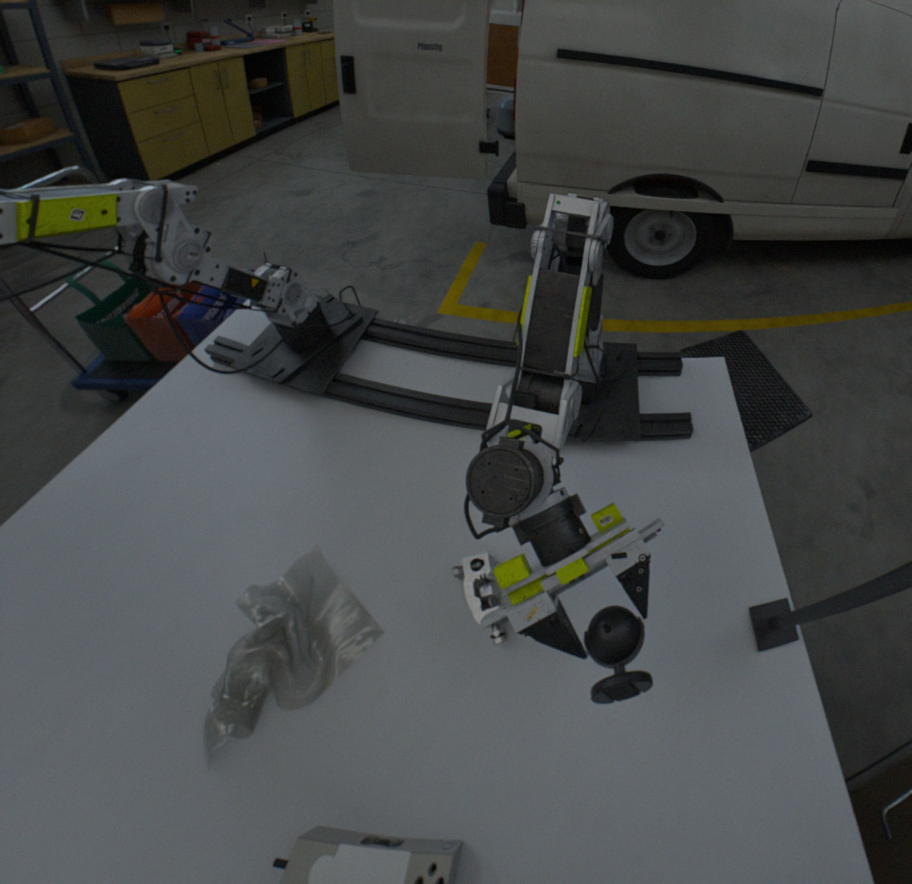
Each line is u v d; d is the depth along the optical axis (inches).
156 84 45.25
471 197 95.30
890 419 52.79
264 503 8.92
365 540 10.09
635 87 64.05
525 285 70.47
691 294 79.85
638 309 72.17
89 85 32.45
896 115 77.64
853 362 66.02
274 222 58.39
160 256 7.76
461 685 6.27
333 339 18.78
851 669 18.34
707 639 10.32
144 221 7.08
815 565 29.86
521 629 6.27
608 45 60.95
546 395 12.80
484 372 23.50
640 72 63.45
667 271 81.16
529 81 59.70
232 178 64.16
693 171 72.64
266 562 6.85
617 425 21.09
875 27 71.58
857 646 20.50
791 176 77.53
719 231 107.76
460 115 59.45
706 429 23.55
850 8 69.61
